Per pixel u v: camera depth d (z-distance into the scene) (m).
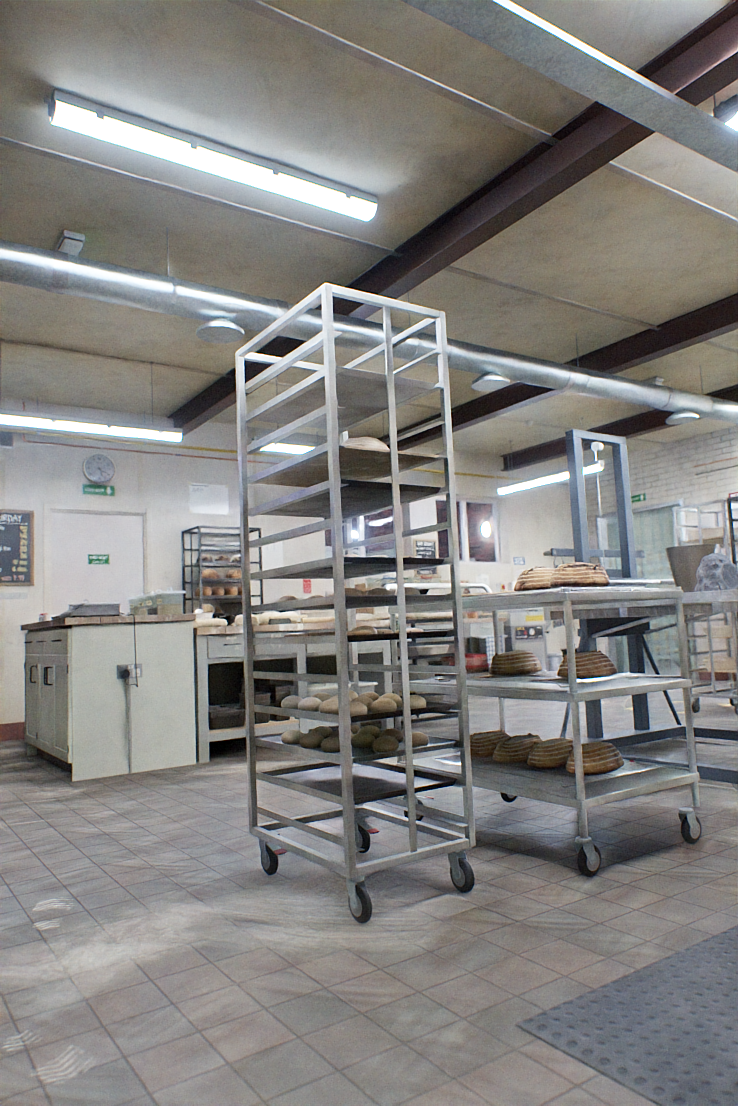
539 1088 1.350
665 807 3.282
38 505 6.943
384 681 5.857
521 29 2.534
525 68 3.079
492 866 2.594
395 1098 1.341
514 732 5.718
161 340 5.718
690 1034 1.483
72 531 7.108
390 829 3.130
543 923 2.085
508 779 2.780
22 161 3.524
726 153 3.271
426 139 3.499
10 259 3.595
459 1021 1.591
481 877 2.487
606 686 2.623
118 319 5.308
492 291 5.136
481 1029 1.556
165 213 4.010
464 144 3.549
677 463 9.787
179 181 3.734
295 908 2.285
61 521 7.064
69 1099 1.382
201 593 7.197
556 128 3.464
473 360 5.195
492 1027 1.561
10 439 6.861
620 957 1.855
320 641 2.326
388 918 2.173
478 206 3.996
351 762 2.166
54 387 6.658
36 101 3.139
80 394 6.879
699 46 2.959
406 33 2.869
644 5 2.789
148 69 2.991
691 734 2.760
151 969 1.909
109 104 3.176
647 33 2.924
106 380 6.541
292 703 2.619
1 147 3.418
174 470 7.692
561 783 2.583
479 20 2.488
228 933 2.117
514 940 1.983
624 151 3.324
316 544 8.510
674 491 9.815
